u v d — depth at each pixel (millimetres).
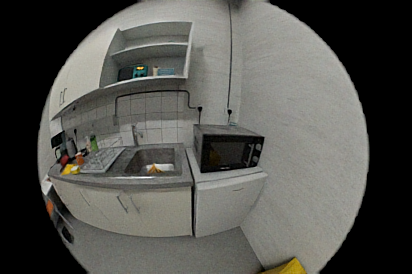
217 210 686
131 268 363
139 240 731
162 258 611
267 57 471
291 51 244
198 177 621
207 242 861
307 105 333
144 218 592
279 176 601
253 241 758
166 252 689
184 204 609
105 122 645
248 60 689
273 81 526
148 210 562
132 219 573
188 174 560
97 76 292
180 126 952
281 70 416
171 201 570
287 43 222
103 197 429
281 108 533
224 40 619
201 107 857
